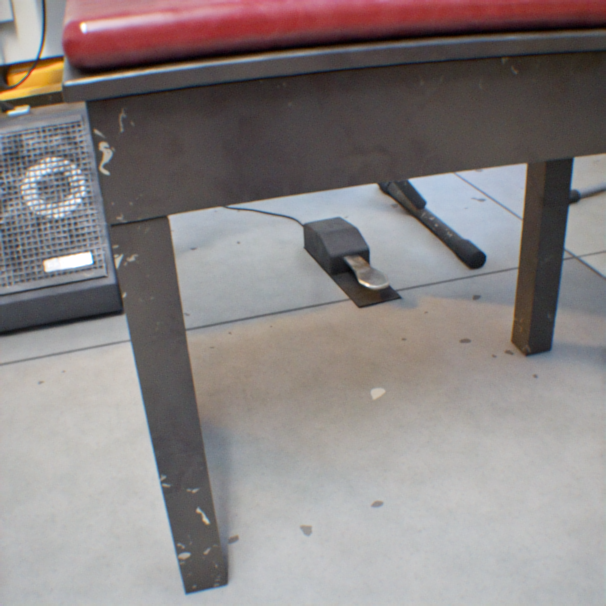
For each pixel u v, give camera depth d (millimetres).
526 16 477
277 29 437
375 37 462
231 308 1125
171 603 646
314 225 1254
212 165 474
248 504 756
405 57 464
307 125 480
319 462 809
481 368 951
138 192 468
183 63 434
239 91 457
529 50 485
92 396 938
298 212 1452
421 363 969
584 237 1291
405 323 1060
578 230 1318
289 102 469
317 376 955
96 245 1087
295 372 966
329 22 443
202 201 484
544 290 922
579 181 1544
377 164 507
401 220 1392
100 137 445
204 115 458
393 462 802
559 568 655
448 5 459
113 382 965
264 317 1096
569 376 923
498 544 688
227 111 461
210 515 615
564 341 995
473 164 528
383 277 1117
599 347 977
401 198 1434
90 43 409
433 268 1209
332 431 855
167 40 421
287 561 686
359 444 832
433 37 476
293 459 816
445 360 972
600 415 849
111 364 1003
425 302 1111
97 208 1097
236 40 434
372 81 478
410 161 513
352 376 951
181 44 426
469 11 464
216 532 626
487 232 1326
